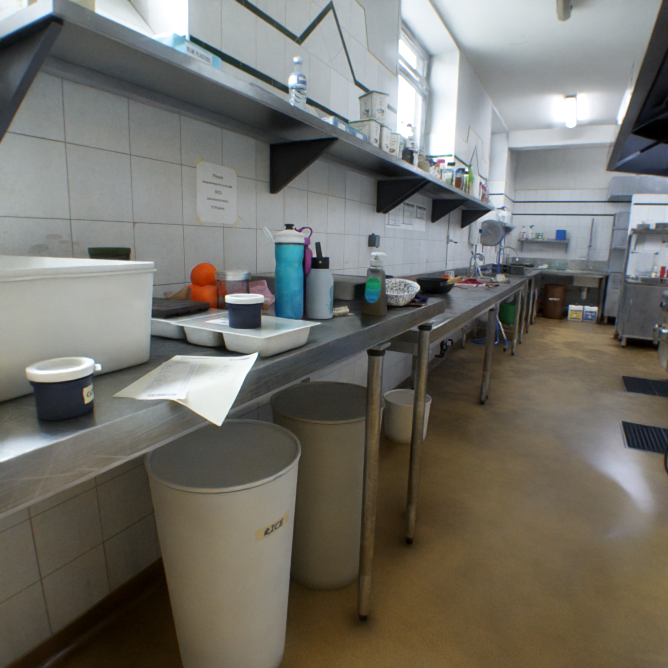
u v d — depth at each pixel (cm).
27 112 102.7
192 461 111.8
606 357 513.3
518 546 182.1
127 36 88.1
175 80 118.8
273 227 194.7
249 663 115.7
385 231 305.5
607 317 802.5
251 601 110.4
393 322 120.4
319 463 142.8
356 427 141.9
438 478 236.8
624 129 289.8
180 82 120.4
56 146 110.1
